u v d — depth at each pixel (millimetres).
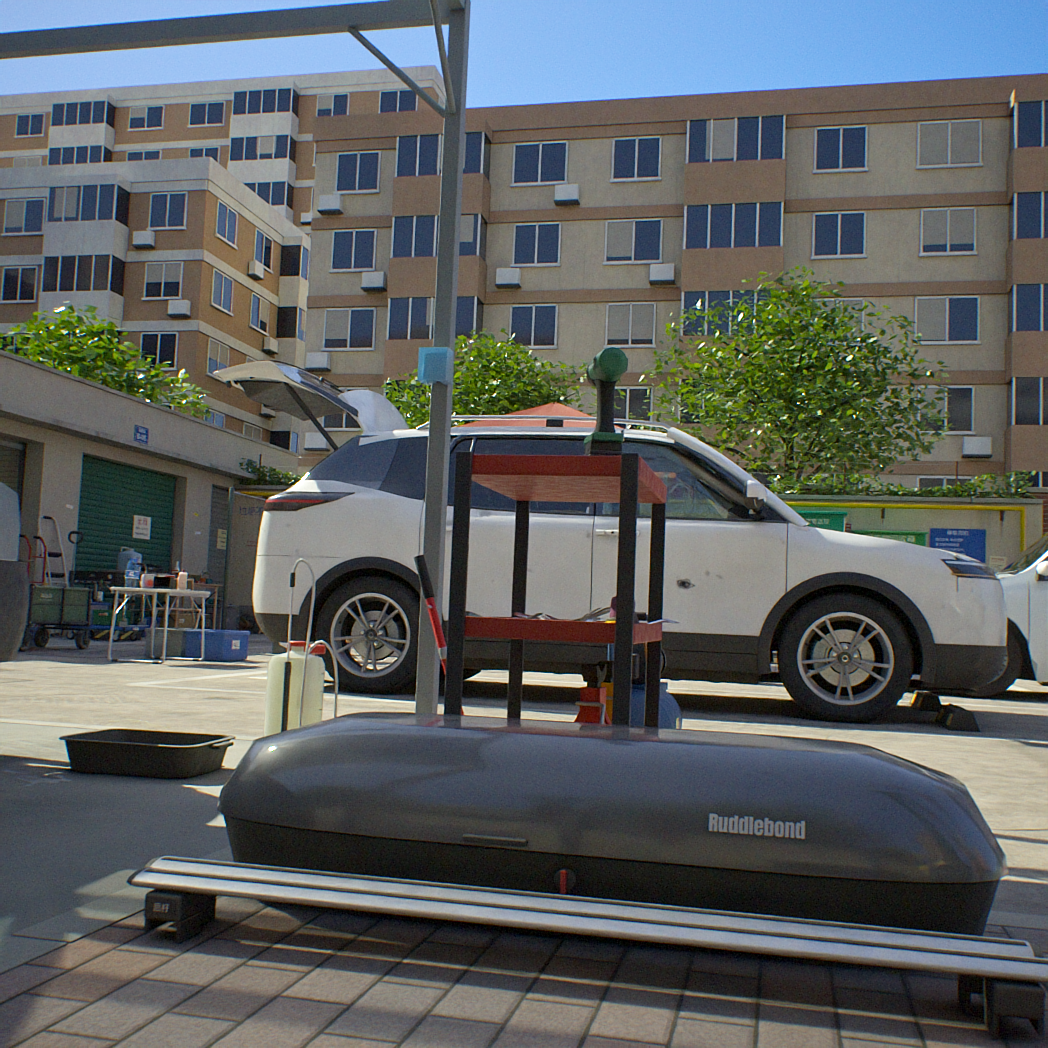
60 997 1433
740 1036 1398
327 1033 1351
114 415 14486
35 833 2396
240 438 17838
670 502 16025
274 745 1936
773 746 1835
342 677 6571
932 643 5863
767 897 1680
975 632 5879
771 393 18575
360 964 1615
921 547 5960
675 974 1630
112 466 14776
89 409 13964
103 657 9098
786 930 1569
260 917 1833
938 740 5222
